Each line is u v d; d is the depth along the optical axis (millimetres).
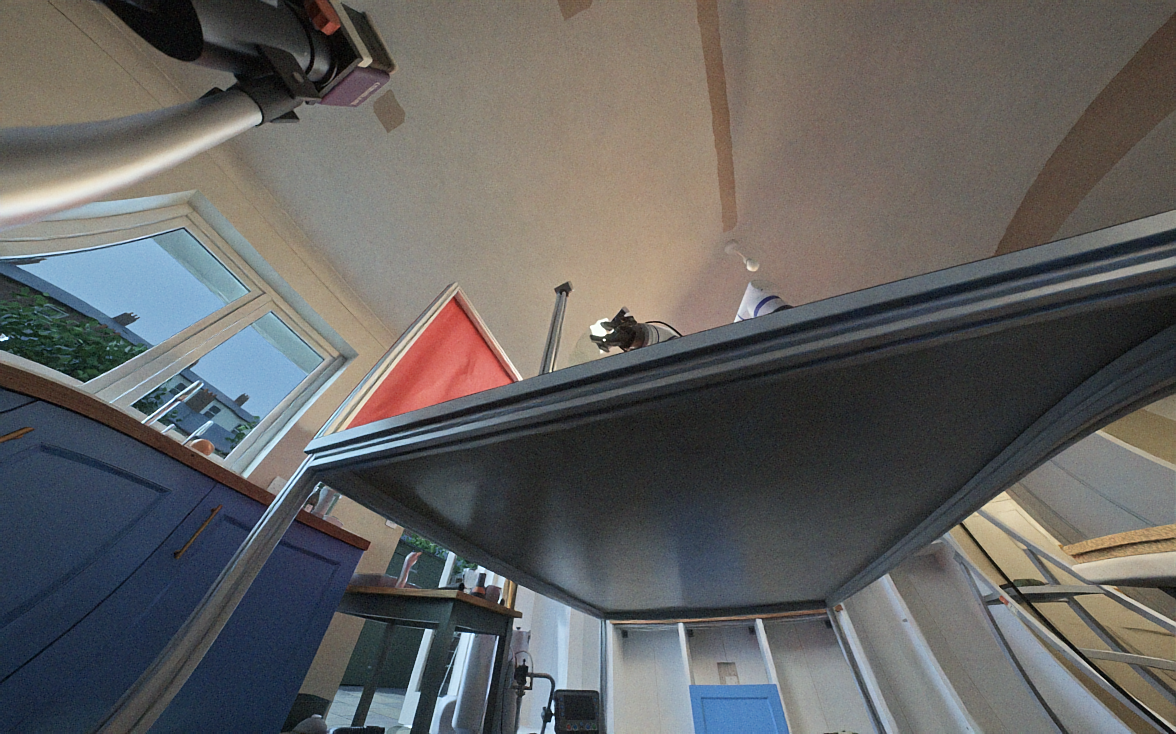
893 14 919
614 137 1305
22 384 504
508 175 1435
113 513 572
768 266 1688
